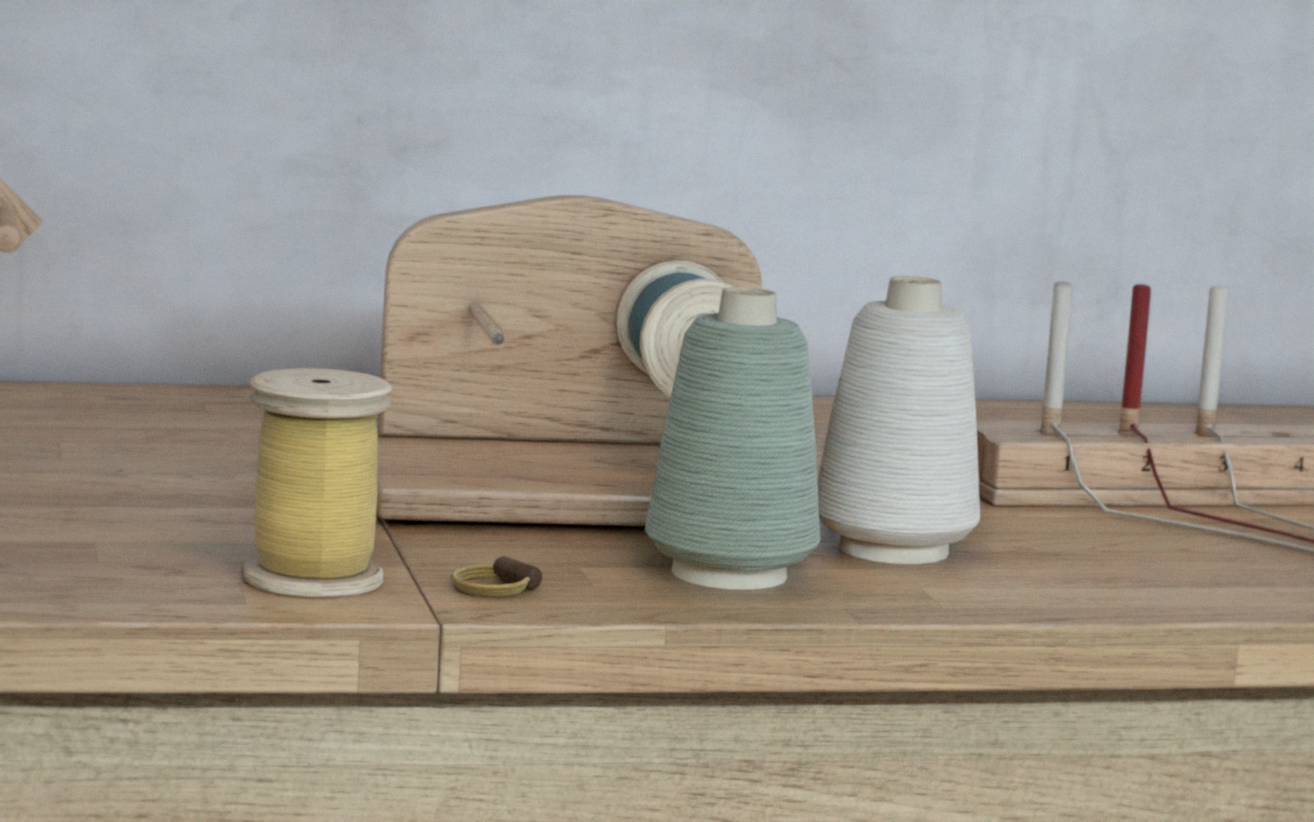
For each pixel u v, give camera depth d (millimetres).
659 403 2047
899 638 1734
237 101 2246
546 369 2030
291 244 2277
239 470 2007
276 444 1702
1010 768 1811
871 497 1853
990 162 2386
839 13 2334
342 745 1716
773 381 1762
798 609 1752
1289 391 2484
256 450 2069
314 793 1718
